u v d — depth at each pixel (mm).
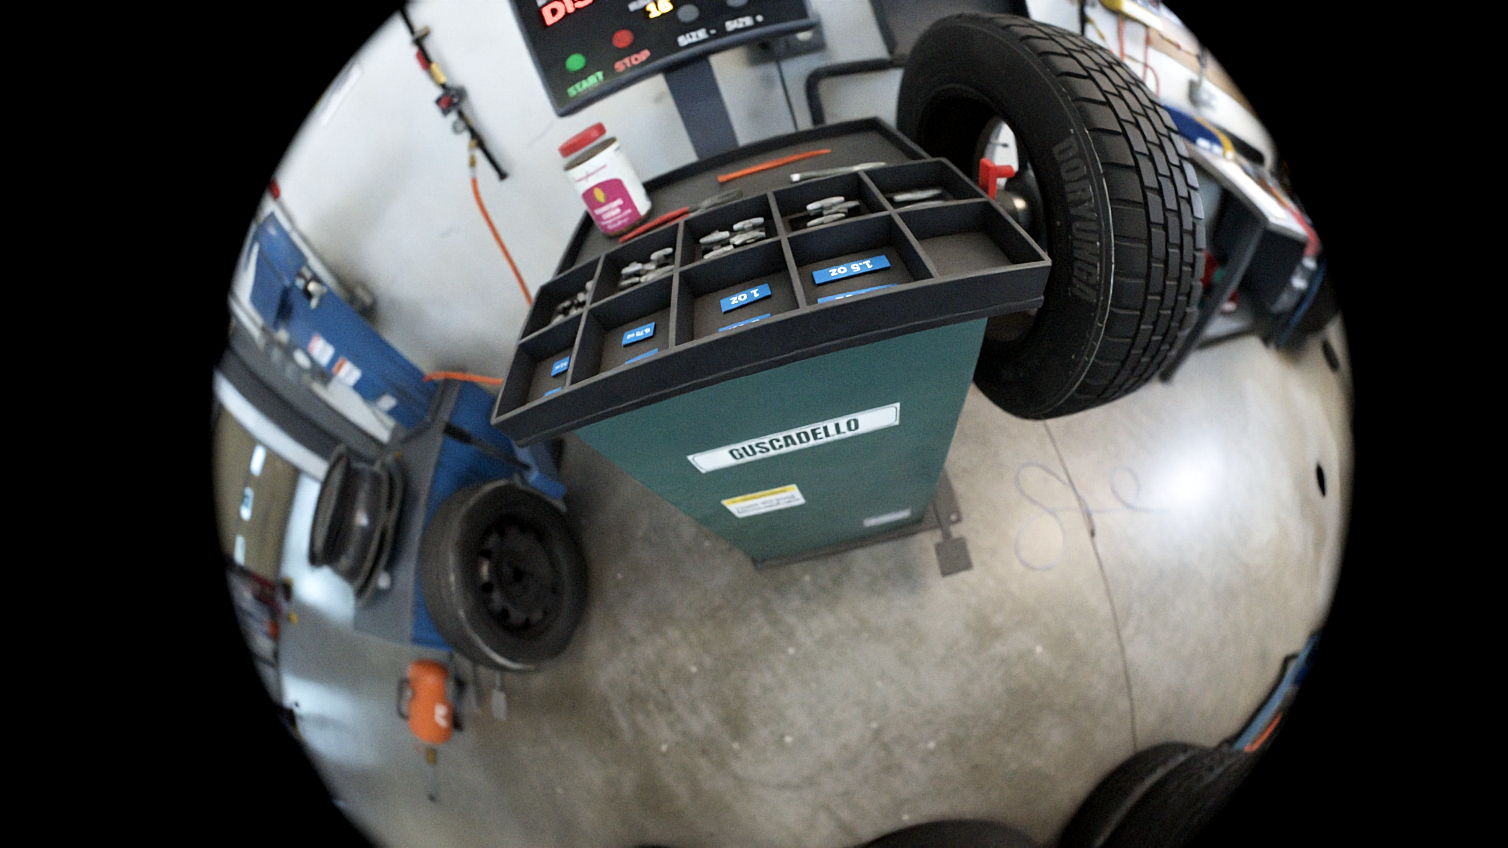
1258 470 748
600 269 414
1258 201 310
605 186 448
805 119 787
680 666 1061
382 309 875
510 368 371
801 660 1003
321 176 337
